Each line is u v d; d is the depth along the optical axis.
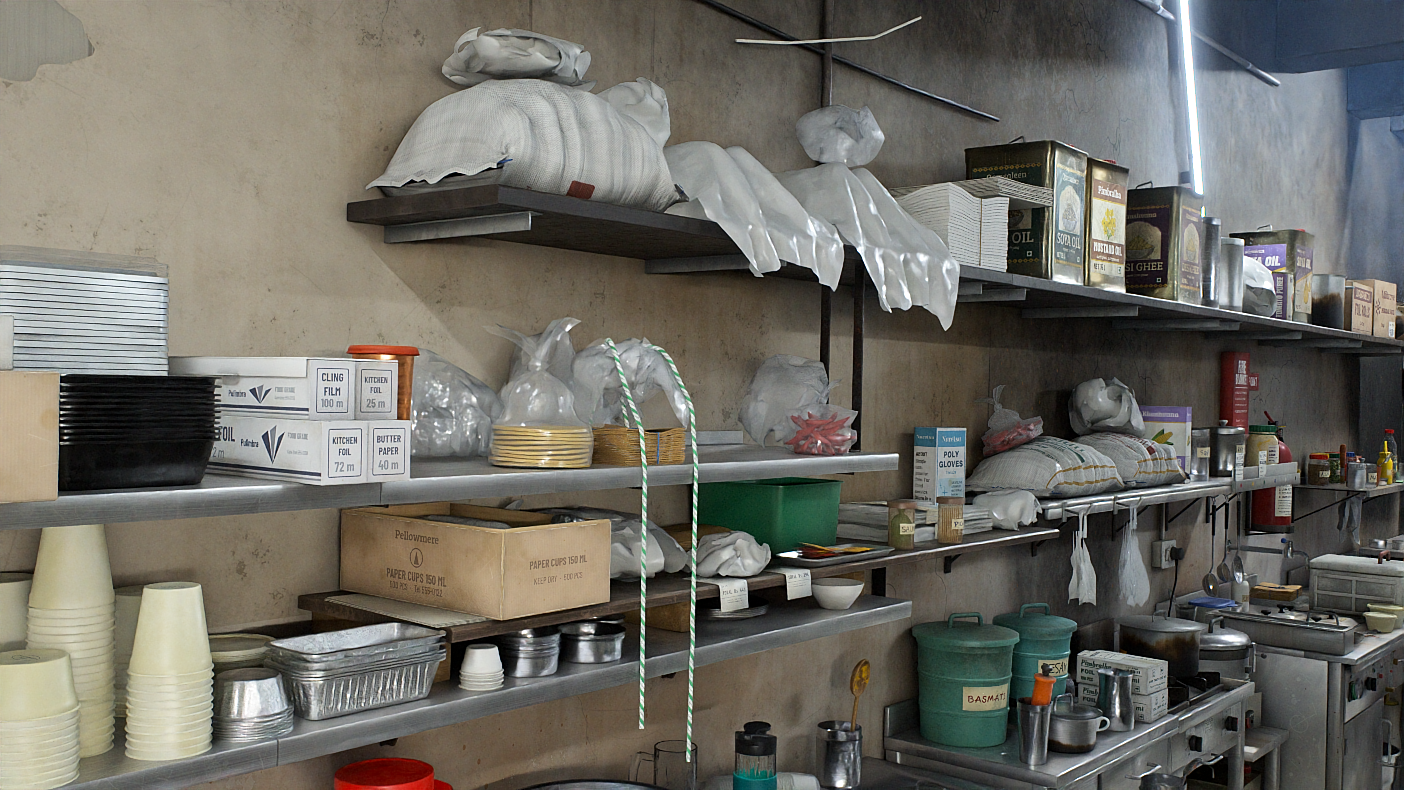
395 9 1.951
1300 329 4.392
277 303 1.811
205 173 1.725
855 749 2.700
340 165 1.884
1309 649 4.047
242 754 1.381
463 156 1.773
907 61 3.067
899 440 3.082
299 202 1.834
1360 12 4.981
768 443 2.688
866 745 3.004
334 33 1.871
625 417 2.019
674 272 2.449
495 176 1.729
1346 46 5.012
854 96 2.899
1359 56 5.112
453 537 1.715
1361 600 4.659
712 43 2.518
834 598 2.291
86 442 1.266
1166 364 4.377
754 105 2.624
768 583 2.120
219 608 1.756
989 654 2.963
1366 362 6.395
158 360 1.491
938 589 3.241
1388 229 6.662
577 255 2.253
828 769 2.698
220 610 1.757
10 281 1.369
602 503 2.316
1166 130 4.323
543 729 2.220
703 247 2.147
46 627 1.318
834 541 2.465
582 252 2.262
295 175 1.828
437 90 2.014
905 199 2.631
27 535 1.563
